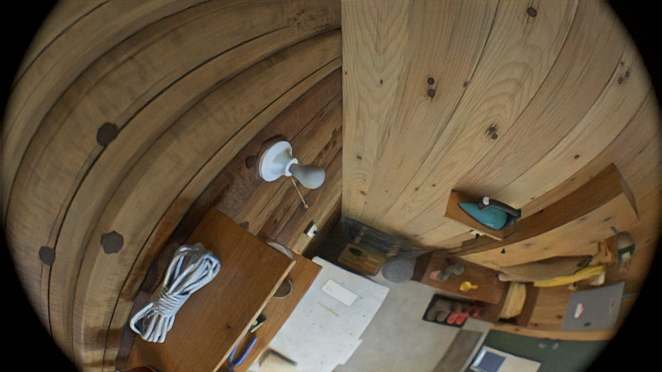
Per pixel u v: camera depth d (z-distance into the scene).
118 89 0.100
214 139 0.272
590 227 0.222
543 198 0.457
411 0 0.258
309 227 1.017
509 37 0.204
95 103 0.079
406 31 0.339
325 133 0.670
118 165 0.134
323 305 0.926
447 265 1.332
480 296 1.103
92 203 0.102
